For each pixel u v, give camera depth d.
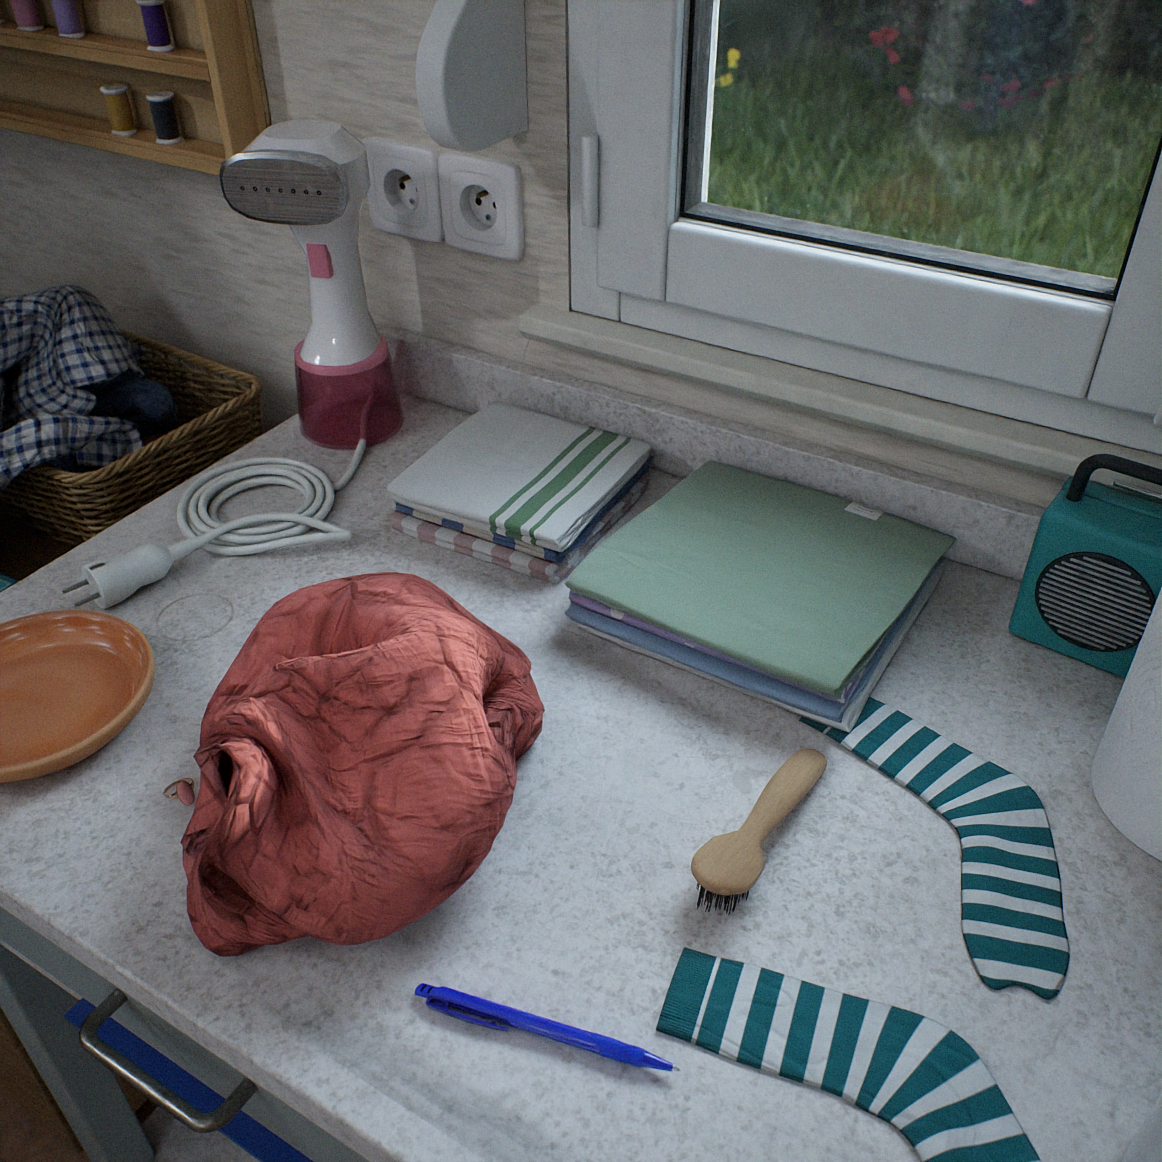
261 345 1.229
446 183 0.965
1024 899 0.619
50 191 1.285
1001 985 0.579
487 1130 0.524
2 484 1.001
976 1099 0.529
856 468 0.883
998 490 0.852
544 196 0.929
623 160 0.852
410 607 0.659
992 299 0.759
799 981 0.582
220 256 1.187
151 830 0.670
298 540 0.885
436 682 0.598
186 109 1.088
